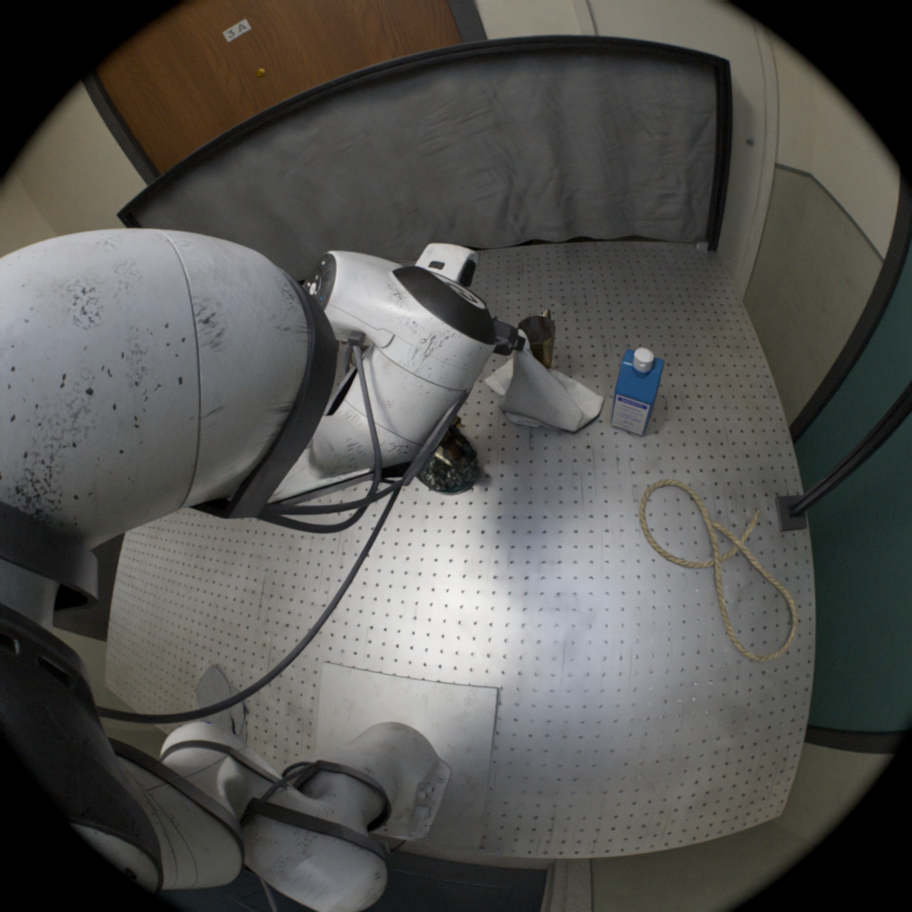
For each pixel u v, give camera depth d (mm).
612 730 481
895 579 449
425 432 344
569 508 652
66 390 62
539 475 690
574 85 551
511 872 873
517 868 905
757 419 620
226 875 109
